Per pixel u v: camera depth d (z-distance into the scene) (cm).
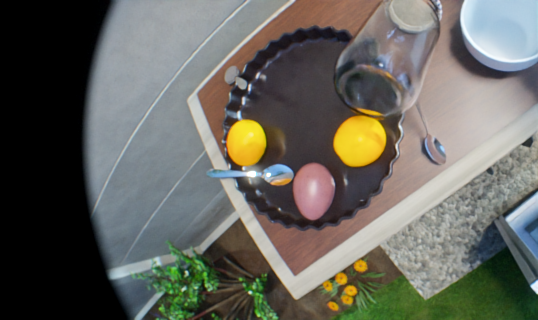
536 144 139.6
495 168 138.8
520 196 138.0
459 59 47.8
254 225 46.0
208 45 48.7
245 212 46.2
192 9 38.7
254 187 46.0
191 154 72.1
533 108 47.6
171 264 108.4
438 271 135.5
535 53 42.8
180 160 69.3
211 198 103.9
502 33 47.4
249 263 133.6
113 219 55.0
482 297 134.7
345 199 46.1
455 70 47.7
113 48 28.4
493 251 136.3
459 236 136.7
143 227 73.8
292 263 45.4
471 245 136.5
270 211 43.8
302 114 47.0
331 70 47.5
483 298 134.7
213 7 42.5
